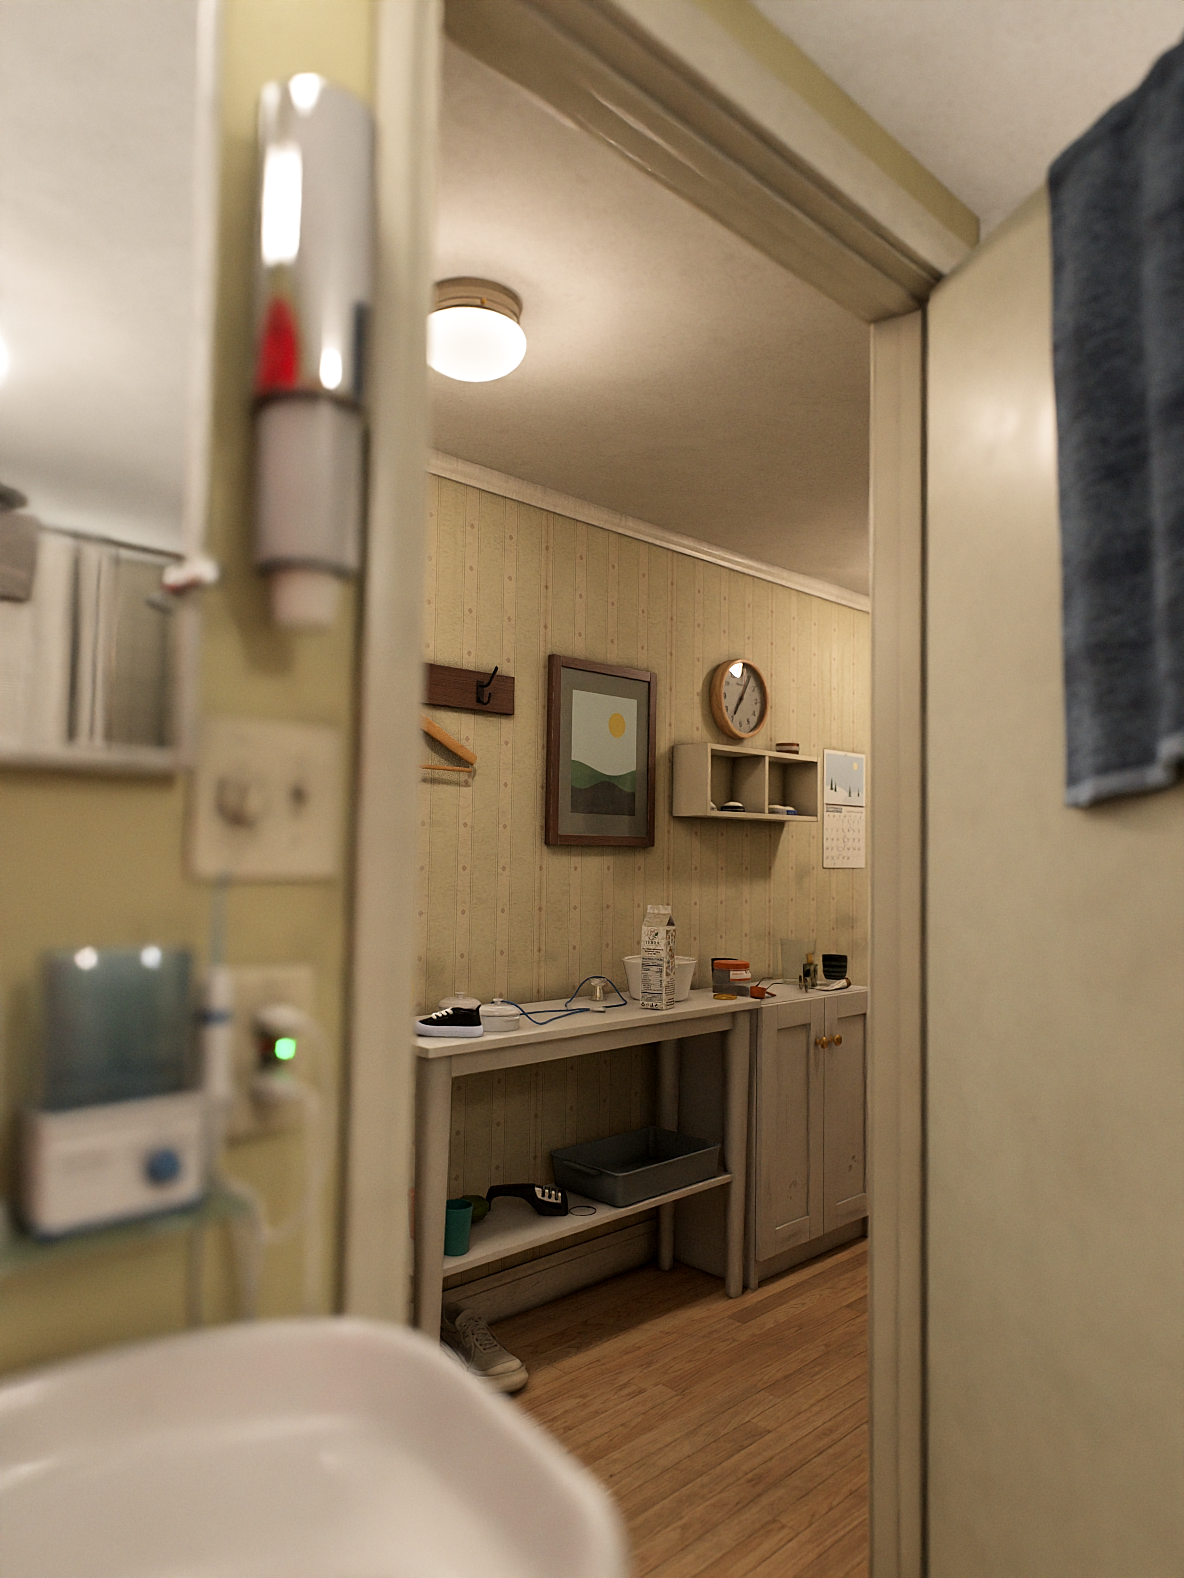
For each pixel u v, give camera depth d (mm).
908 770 1548
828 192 1325
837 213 1360
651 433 2489
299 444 720
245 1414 671
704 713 3363
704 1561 1806
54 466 655
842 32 1268
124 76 692
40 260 653
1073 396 1161
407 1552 556
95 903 690
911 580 1560
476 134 1459
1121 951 1116
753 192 1302
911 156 1485
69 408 663
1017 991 1285
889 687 1589
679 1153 2958
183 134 719
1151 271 1038
